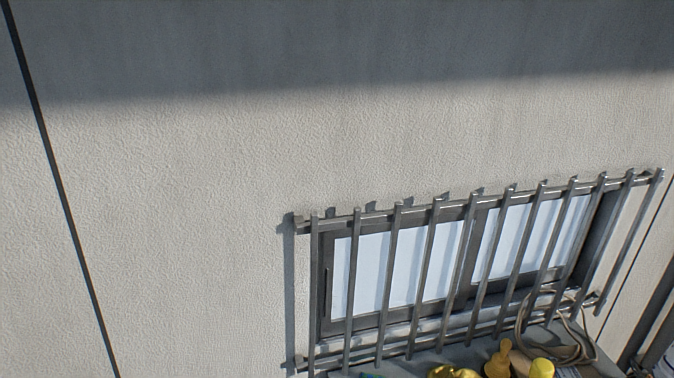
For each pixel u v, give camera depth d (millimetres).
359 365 1488
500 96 1142
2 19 770
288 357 1396
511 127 1201
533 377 1223
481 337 1608
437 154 1175
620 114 1292
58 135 888
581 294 1583
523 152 1257
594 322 1815
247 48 910
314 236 1112
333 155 1089
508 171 1276
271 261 1193
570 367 1488
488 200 1246
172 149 968
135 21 829
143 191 996
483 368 1484
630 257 1661
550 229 1565
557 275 1692
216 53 897
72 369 1181
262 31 902
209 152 995
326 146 1071
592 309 1762
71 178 936
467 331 1510
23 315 1062
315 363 1379
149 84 890
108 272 1070
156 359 1247
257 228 1129
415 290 1462
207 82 920
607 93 1239
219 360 1318
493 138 1202
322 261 1274
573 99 1215
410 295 1467
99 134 909
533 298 1504
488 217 1448
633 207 1520
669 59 1242
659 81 1272
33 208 944
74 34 811
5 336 1076
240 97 955
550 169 1319
